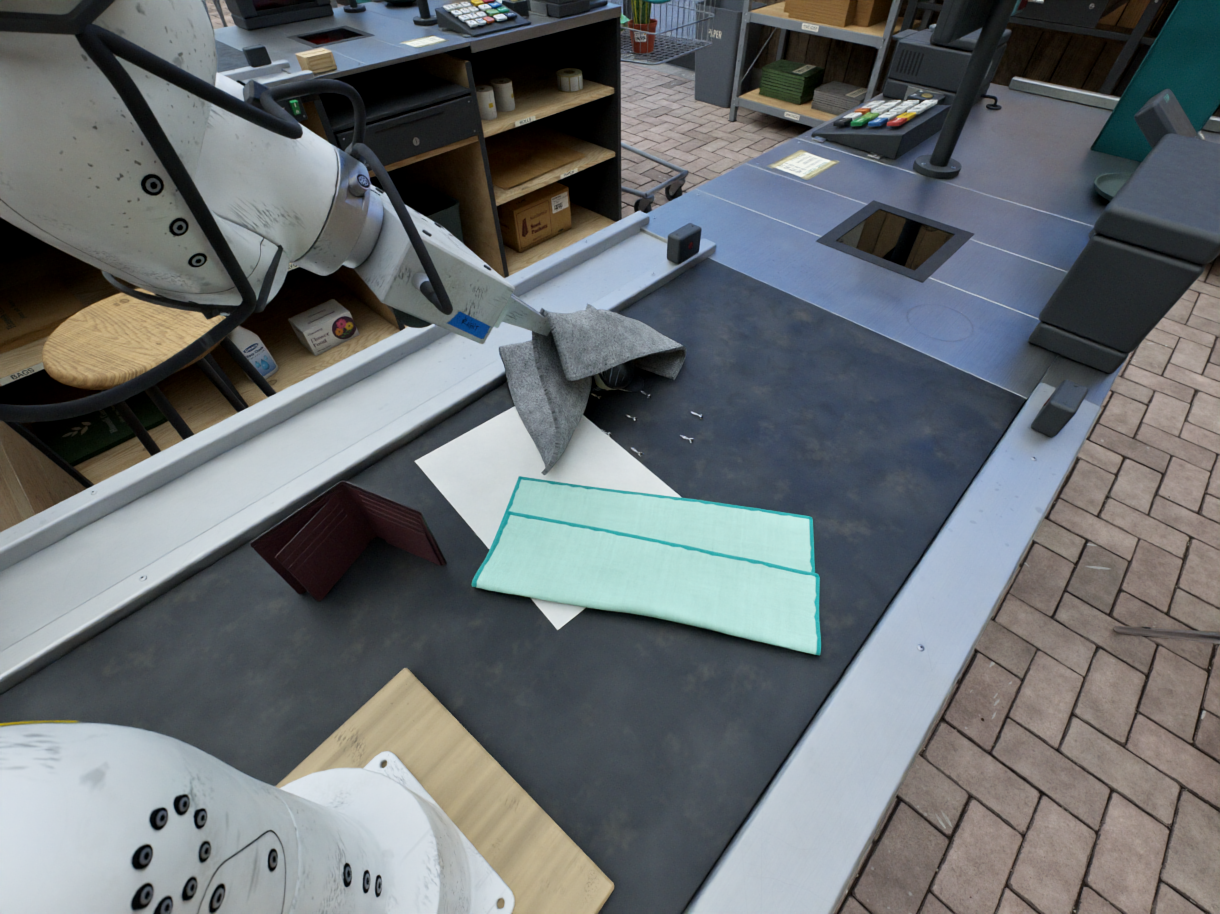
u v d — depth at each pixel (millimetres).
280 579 462
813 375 632
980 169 1003
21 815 111
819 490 524
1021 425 564
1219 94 918
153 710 394
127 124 199
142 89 201
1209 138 1103
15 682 405
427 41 1561
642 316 706
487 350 670
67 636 418
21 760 120
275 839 178
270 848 173
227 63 1420
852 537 490
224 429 558
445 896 269
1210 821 1085
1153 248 545
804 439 567
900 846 1056
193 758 156
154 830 127
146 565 477
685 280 761
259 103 283
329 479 518
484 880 320
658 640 428
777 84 3370
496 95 1852
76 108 187
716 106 3752
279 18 1669
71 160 192
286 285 2107
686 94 3914
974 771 1140
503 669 414
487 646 425
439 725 379
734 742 381
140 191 211
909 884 1018
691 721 390
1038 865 1038
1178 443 1739
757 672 413
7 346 1288
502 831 340
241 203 286
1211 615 1364
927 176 982
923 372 636
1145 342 2074
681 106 3750
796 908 314
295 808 205
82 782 122
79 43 175
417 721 381
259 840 169
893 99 1251
